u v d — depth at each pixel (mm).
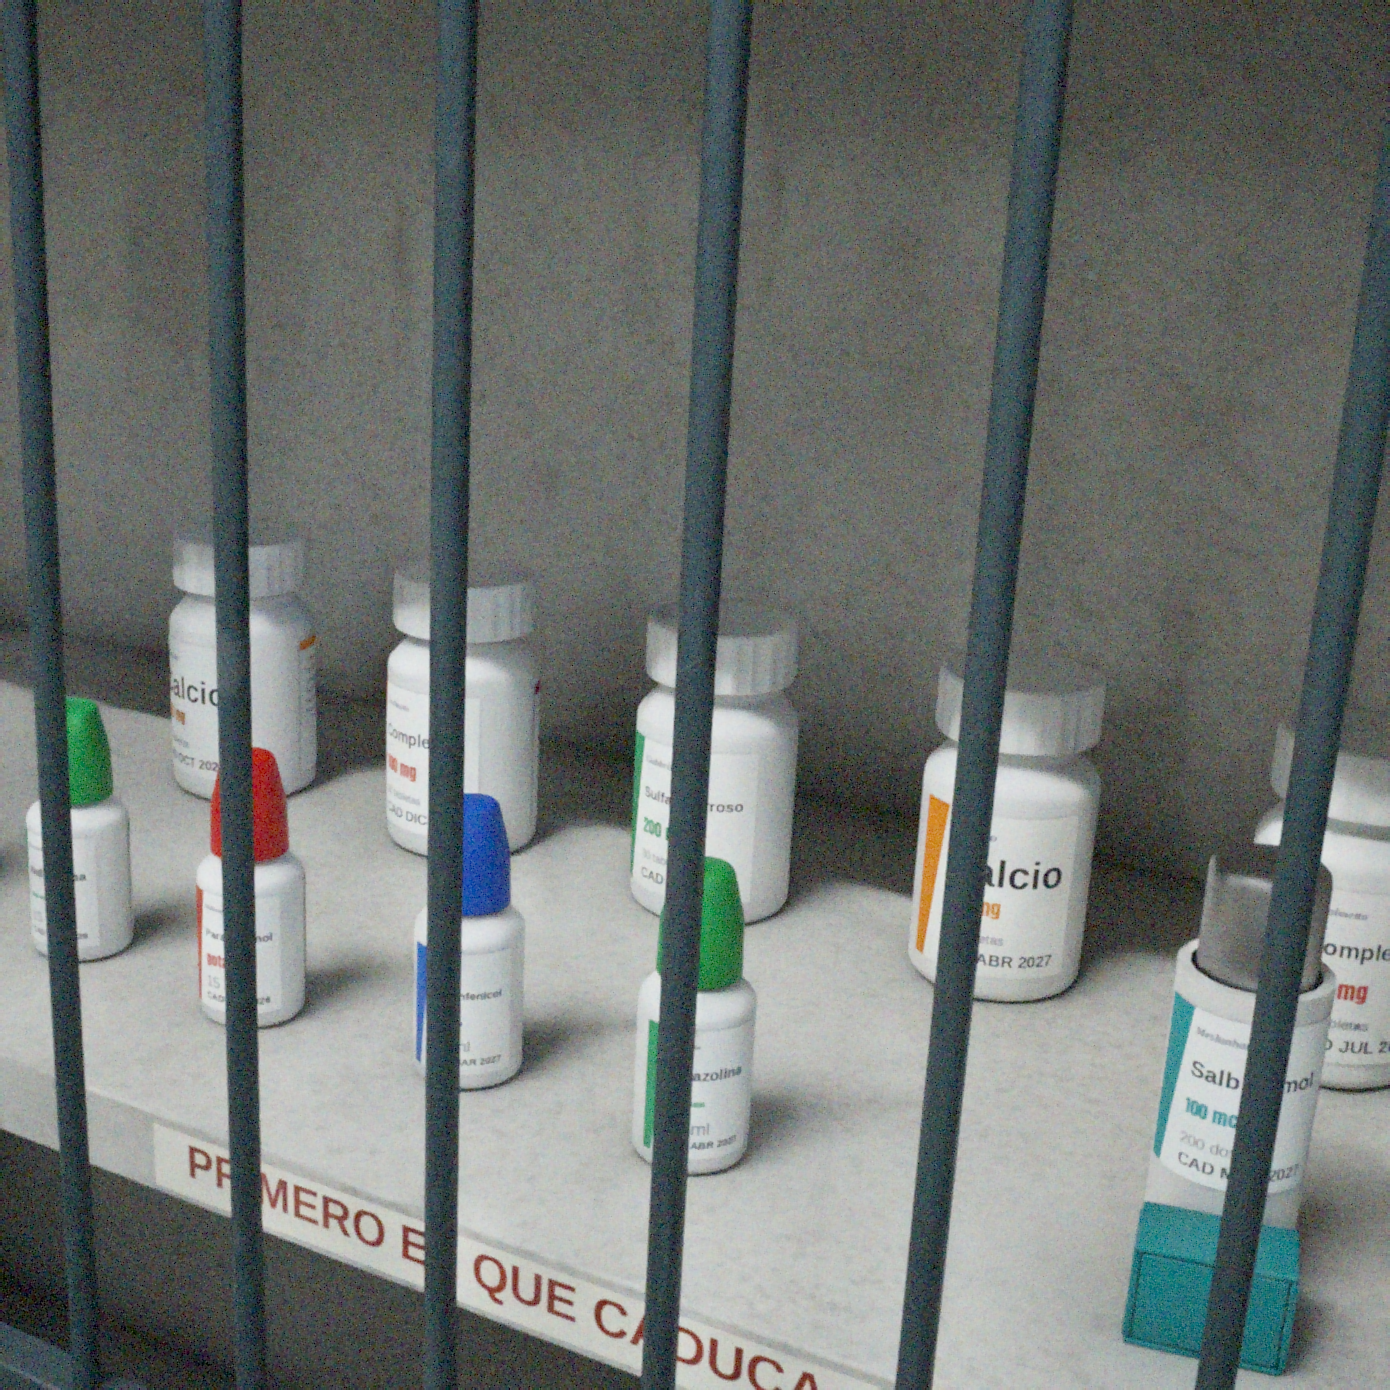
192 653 572
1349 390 225
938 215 554
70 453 743
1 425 758
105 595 752
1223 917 336
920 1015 466
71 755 457
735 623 502
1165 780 562
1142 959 505
